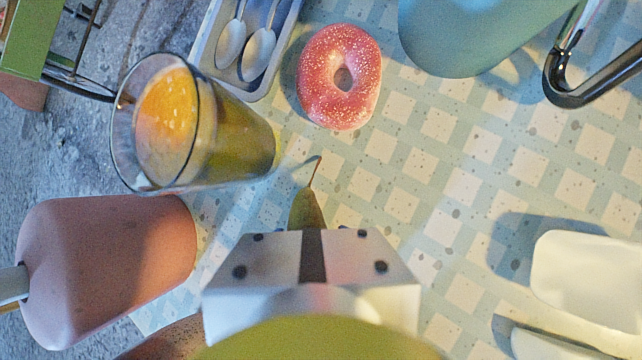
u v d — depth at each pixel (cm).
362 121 16.6
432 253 15.8
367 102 16.1
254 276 7.3
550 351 12.0
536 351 12.4
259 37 20.6
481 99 15.3
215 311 6.7
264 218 20.4
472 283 14.8
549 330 13.1
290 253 8.8
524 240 14.0
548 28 14.0
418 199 16.3
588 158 13.0
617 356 11.6
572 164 13.3
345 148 18.3
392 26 17.6
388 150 17.2
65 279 12.1
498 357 14.0
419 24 13.0
